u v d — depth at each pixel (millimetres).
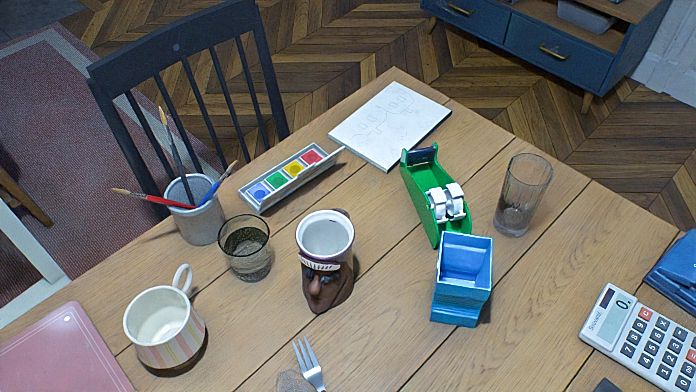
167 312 751
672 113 2151
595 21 1934
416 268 827
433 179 935
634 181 1919
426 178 937
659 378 697
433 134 1018
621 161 1983
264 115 2167
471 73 2328
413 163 908
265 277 820
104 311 785
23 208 1862
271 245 858
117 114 1033
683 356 716
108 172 1967
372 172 957
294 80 2310
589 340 734
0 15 2667
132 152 1090
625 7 1801
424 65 2368
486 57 2402
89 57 2424
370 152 972
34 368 726
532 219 885
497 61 2382
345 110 1064
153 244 861
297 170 943
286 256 844
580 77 2040
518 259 836
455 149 992
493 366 726
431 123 1020
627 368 722
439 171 907
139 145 2056
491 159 978
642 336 734
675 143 2040
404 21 2593
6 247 1758
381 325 766
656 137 2062
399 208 903
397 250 849
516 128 2103
